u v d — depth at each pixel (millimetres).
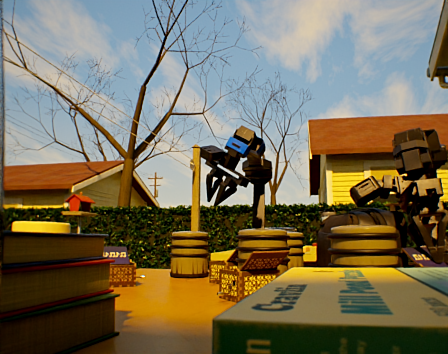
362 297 189
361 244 419
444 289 209
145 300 479
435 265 531
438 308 153
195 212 4688
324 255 725
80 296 273
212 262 681
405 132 625
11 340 205
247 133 1011
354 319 137
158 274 836
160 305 444
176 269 764
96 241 315
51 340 235
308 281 266
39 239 238
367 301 177
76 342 257
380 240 418
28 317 219
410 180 595
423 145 590
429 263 532
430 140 663
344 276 298
